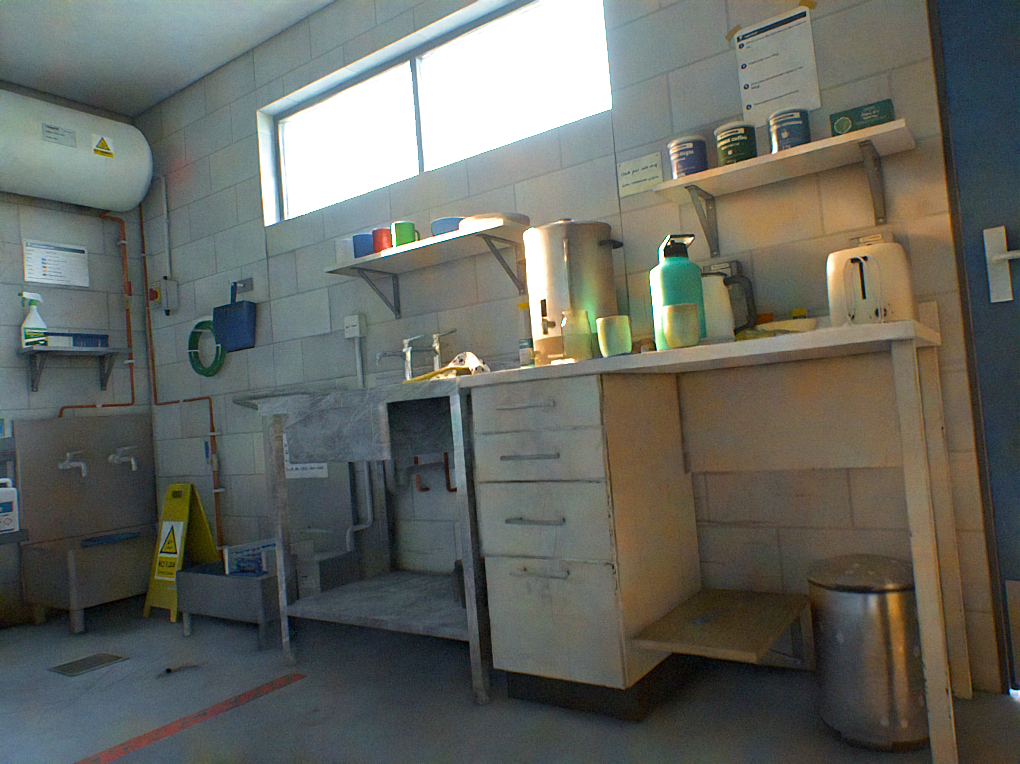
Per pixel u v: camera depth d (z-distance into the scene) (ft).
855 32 6.348
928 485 4.568
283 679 7.587
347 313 10.057
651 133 7.453
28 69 11.213
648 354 5.456
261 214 11.107
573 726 5.897
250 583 8.714
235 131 11.451
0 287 11.185
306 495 10.448
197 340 11.920
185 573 9.506
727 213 7.018
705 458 7.005
